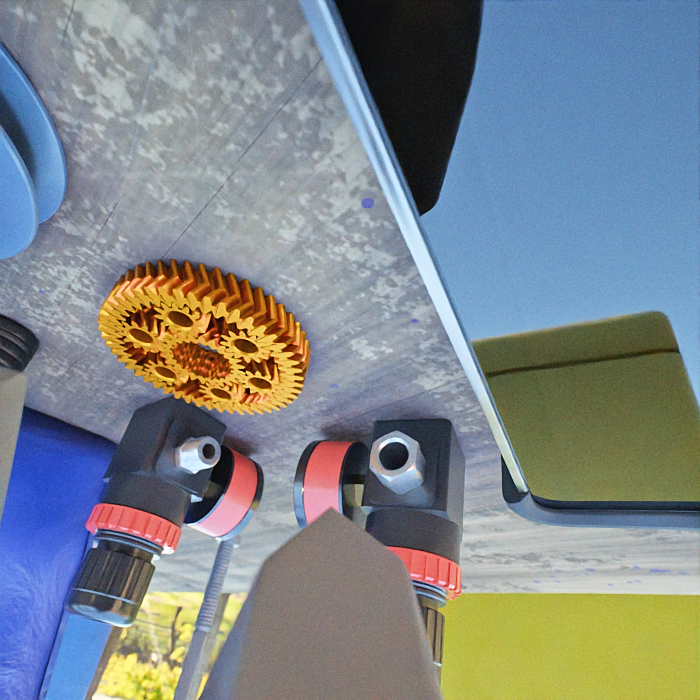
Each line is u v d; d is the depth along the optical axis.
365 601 0.060
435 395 0.185
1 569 0.239
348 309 0.154
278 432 0.239
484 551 0.333
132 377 0.221
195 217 0.135
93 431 0.287
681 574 0.296
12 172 0.112
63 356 0.217
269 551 0.459
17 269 0.170
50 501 0.261
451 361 0.166
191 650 0.320
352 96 0.063
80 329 0.195
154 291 0.146
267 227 0.133
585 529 0.267
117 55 0.102
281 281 0.150
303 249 0.137
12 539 0.243
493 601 0.788
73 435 0.281
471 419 0.195
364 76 0.062
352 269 0.140
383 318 0.155
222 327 0.166
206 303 0.145
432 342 0.160
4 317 0.197
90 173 0.129
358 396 0.197
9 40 0.105
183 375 0.185
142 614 10.124
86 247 0.154
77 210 0.141
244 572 0.578
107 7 0.095
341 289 0.147
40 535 0.251
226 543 0.358
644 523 0.153
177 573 0.688
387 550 0.075
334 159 0.112
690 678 0.641
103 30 0.099
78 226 0.147
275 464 0.274
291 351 0.159
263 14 0.091
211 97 0.106
